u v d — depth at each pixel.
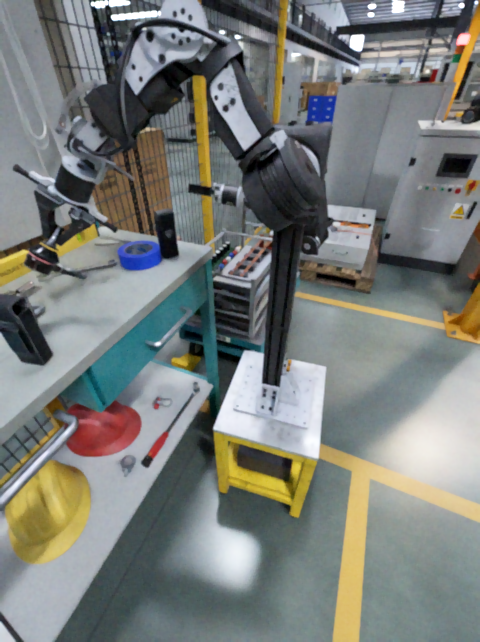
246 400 0.969
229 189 0.844
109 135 0.431
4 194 0.770
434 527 1.103
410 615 0.924
